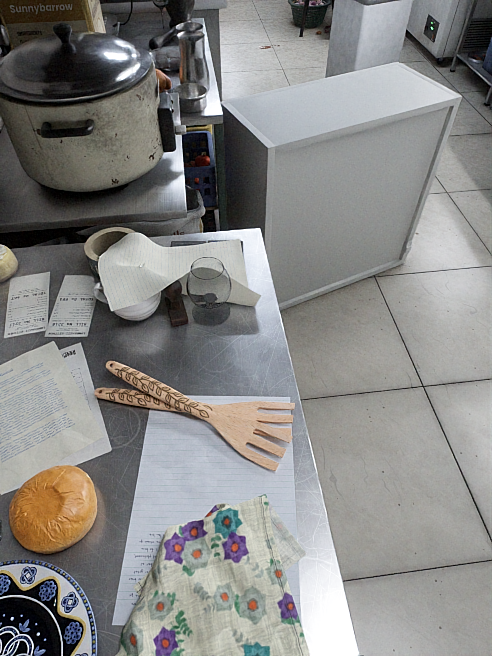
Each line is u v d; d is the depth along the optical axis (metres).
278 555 0.548
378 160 1.627
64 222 0.952
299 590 0.526
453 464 1.519
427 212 2.408
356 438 1.581
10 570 0.526
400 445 1.563
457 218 2.373
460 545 1.358
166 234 1.372
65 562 0.547
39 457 0.631
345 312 1.957
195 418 0.670
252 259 0.893
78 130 0.824
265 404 0.676
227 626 0.500
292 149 1.422
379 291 2.037
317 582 0.531
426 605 1.259
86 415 0.673
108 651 0.491
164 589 0.504
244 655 0.485
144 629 0.486
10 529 0.572
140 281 0.760
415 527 1.391
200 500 0.593
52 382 0.710
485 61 3.245
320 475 1.497
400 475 1.496
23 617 0.504
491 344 1.841
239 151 1.551
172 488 0.603
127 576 0.537
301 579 0.534
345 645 0.492
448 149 2.818
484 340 1.854
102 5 1.989
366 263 2.046
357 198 1.717
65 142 0.876
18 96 0.829
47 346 0.754
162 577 0.509
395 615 1.245
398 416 1.635
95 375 0.720
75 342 0.763
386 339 1.861
